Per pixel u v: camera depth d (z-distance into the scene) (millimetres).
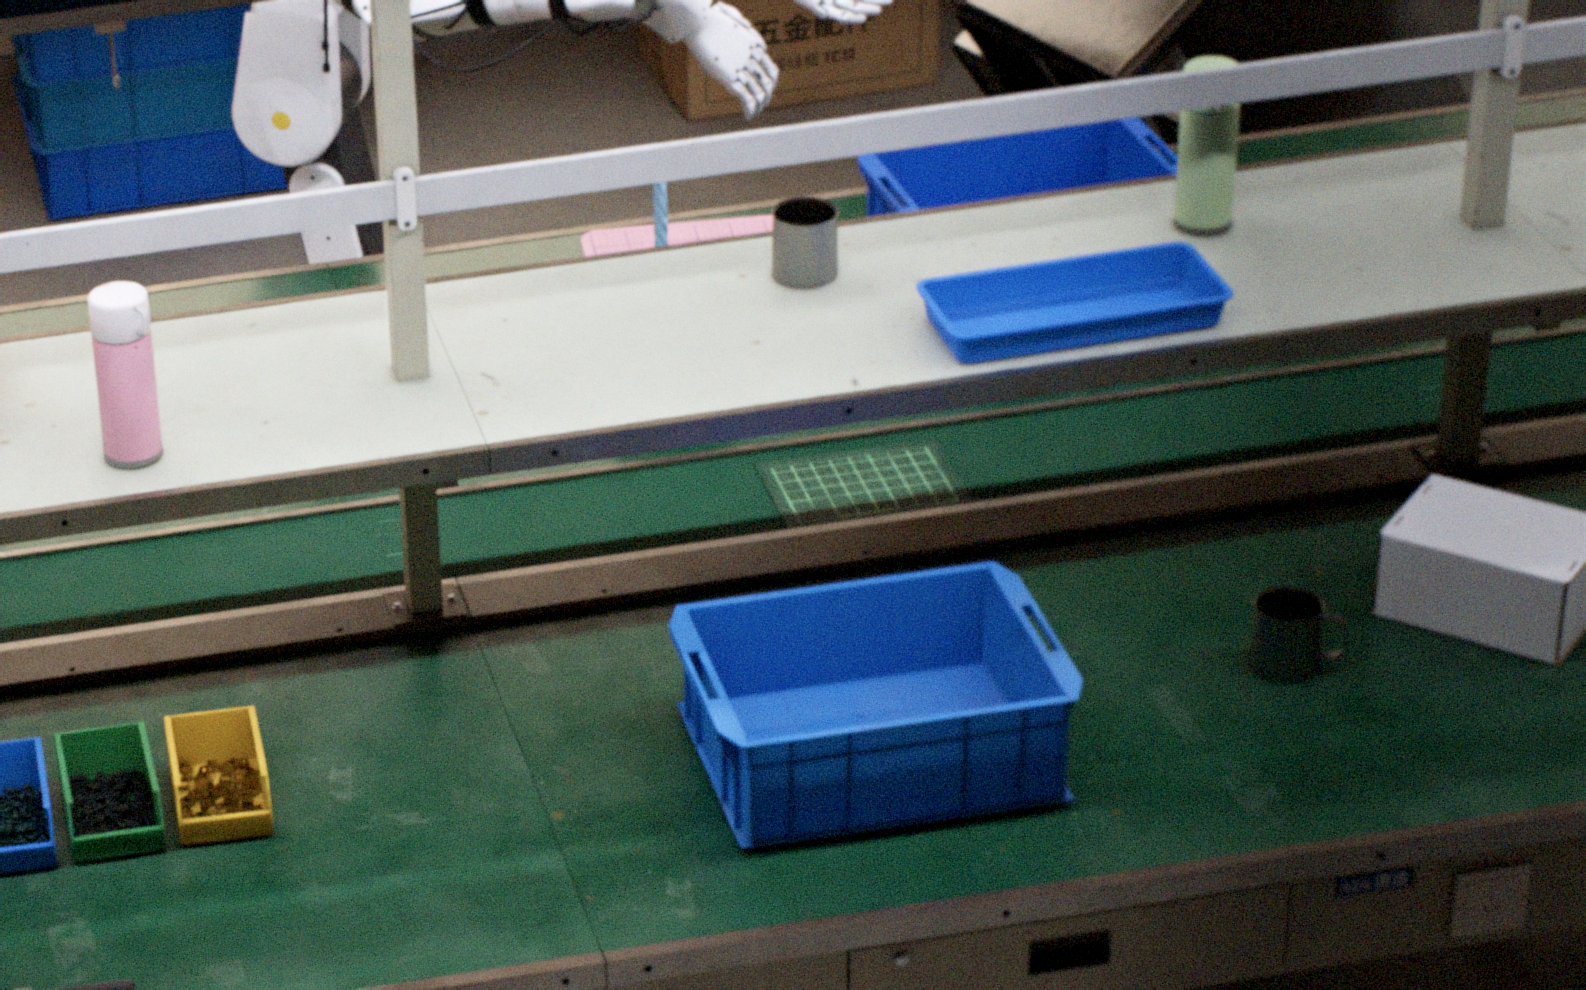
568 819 4316
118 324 4287
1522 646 4432
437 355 4562
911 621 4451
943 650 4478
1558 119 5617
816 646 4451
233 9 7278
